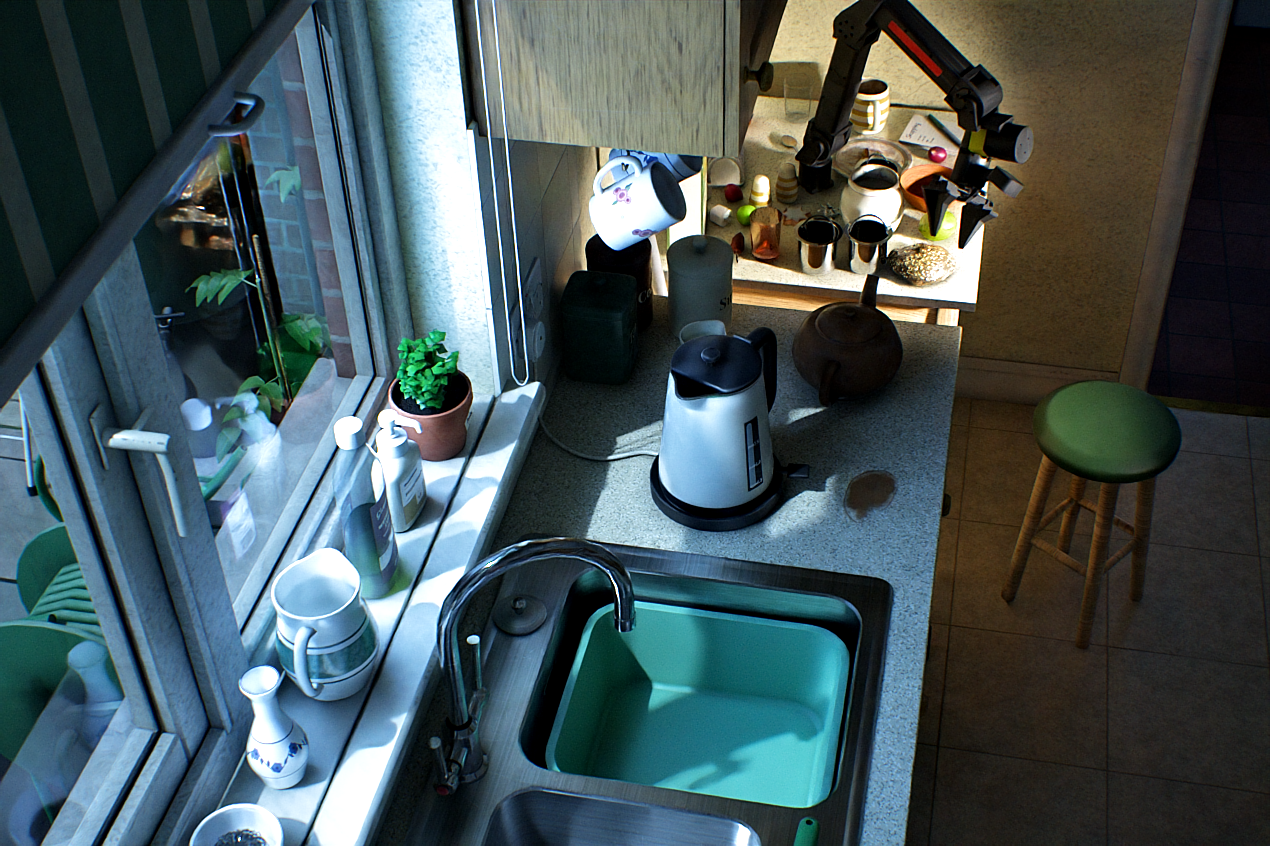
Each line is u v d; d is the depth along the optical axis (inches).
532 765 76.42
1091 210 136.74
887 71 132.31
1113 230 137.54
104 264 43.68
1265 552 135.73
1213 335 157.27
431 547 79.32
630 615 72.97
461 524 80.07
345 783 68.69
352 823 67.19
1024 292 143.23
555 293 96.79
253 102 49.87
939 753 121.14
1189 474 142.90
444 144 77.85
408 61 75.32
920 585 84.54
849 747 76.82
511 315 87.07
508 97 76.42
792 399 95.75
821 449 92.47
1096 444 118.26
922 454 91.99
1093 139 132.55
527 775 75.99
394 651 74.07
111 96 43.69
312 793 68.35
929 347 99.10
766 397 90.92
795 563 85.89
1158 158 132.49
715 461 85.46
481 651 81.60
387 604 76.22
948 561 135.70
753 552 86.55
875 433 93.38
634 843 76.29
